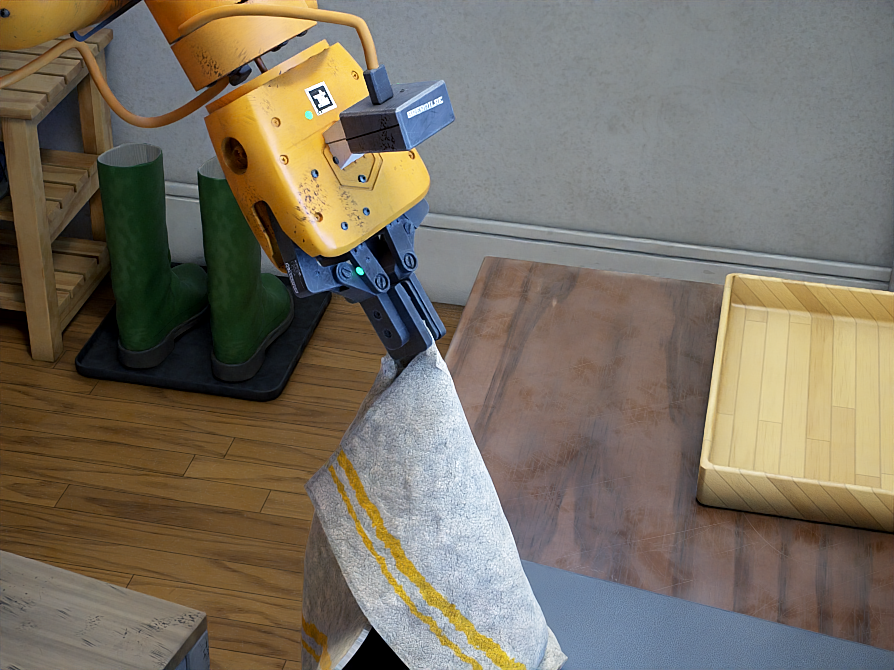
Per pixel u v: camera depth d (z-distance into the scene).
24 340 2.822
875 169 2.674
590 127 2.738
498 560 0.969
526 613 0.984
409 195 0.923
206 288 2.898
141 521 2.422
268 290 2.861
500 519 0.972
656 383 1.316
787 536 1.159
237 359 2.699
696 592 1.107
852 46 2.577
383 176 0.913
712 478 1.170
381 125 0.847
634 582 1.114
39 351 2.760
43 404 2.665
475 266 2.901
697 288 1.442
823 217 2.736
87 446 2.573
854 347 1.356
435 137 2.807
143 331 2.711
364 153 0.867
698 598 1.102
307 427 2.628
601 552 1.140
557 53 2.683
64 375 2.736
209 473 2.522
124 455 2.556
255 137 0.870
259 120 0.869
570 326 1.385
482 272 1.457
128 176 2.551
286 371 2.721
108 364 2.759
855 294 1.379
